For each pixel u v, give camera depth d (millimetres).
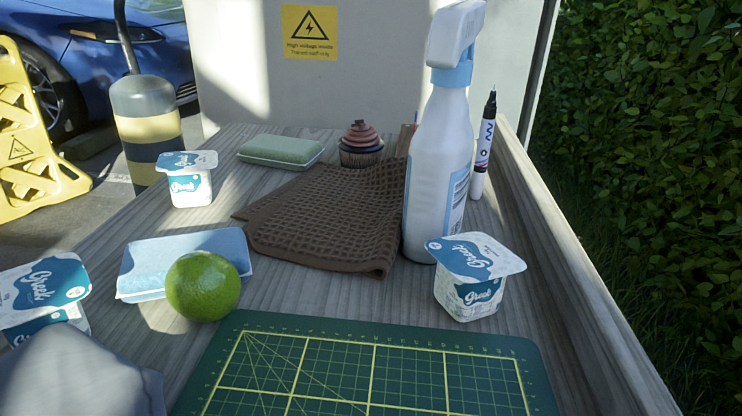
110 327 333
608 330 283
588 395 292
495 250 349
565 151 2459
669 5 1602
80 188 2283
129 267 356
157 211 489
